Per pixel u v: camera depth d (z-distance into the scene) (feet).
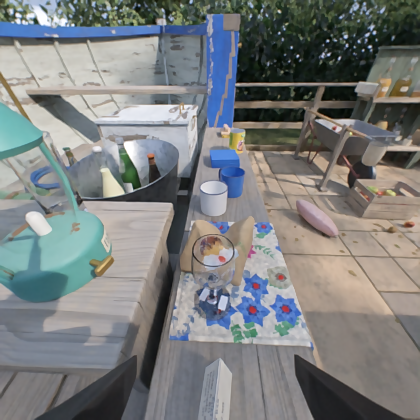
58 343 0.628
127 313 0.703
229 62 3.681
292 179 8.204
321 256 4.872
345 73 13.440
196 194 2.102
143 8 40.075
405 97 8.591
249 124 10.123
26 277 0.641
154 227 1.081
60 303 0.735
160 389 0.831
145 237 1.017
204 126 5.148
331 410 0.231
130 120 2.989
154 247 0.962
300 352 0.935
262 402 0.796
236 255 1.190
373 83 7.746
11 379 1.295
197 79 6.264
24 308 0.720
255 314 1.067
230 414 0.770
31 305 0.729
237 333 0.991
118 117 3.156
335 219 6.038
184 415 0.768
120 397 0.269
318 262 4.722
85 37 5.565
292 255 4.906
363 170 6.748
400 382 2.920
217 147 3.330
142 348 1.007
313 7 11.126
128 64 6.914
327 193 7.281
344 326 3.554
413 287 4.168
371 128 7.704
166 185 2.103
